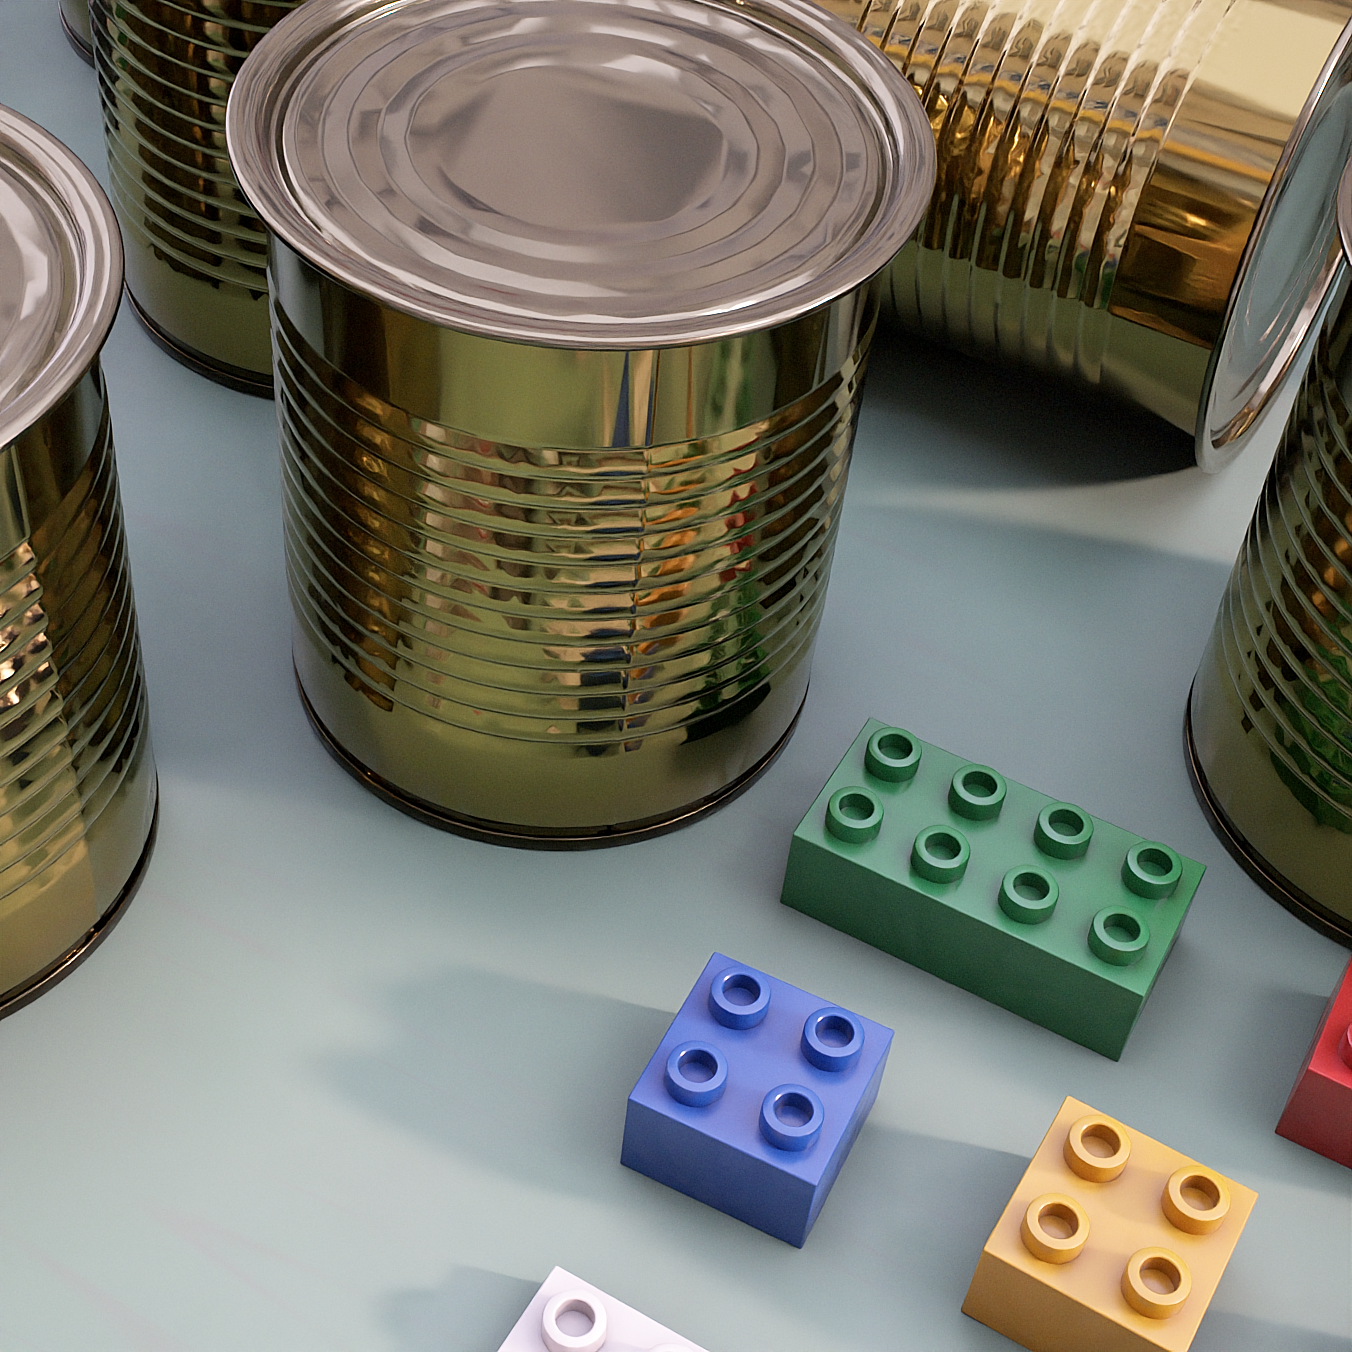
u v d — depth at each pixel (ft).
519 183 1.108
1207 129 1.343
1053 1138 1.113
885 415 1.587
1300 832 1.265
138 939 1.232
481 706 1.210
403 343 1.052
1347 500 1.148
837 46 1.196
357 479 1.139
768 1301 1.110
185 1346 1.072
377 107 1.142
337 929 1.246
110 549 1.097
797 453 1.139
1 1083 1.164
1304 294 1.607
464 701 1.211
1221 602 1.352
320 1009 1.209
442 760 1.254
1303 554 1.193
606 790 1.260
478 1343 1.084
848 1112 1.115
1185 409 1.442
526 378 1.041
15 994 1.187
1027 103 1.385
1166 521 1.531
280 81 1.144
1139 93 1.359
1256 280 1.448
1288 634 1.223
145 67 1.401
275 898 1.258
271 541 1.455
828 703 1.391
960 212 1.425
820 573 1.261
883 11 1.421
